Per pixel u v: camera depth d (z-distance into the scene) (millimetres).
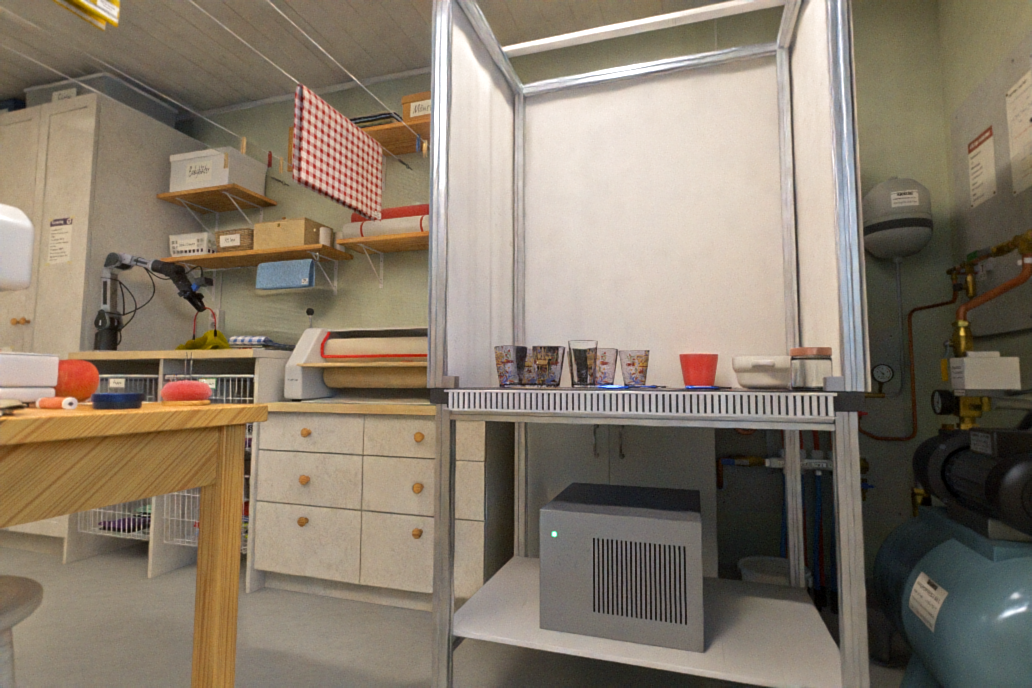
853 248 968
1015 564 1007
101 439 677
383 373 2094
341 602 1904
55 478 627
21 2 2172
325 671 1450
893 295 1931
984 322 1656
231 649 844
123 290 2560
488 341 1566
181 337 2845
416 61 2560
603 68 2332
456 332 1363
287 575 2017
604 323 1736
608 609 1159
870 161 1986
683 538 1124
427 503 1799
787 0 1420
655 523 1143
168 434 763
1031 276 1423
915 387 1889
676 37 2244
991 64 1618
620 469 1759
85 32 2358
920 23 1970
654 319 1685
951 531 1212
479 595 1389
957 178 1803
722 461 1925
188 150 2908
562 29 2323
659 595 1130
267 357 2088
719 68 1681
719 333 1621
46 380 768
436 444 1204
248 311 2834
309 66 2604
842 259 972
